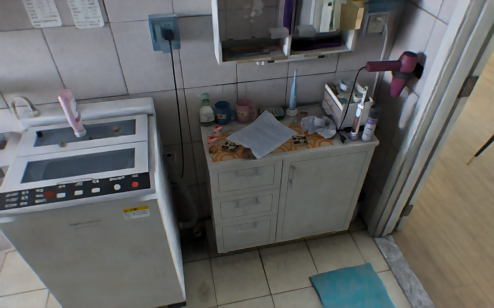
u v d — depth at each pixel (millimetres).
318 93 1827
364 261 2087
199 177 2059
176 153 1899
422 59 1532
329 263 2077
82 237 1292
